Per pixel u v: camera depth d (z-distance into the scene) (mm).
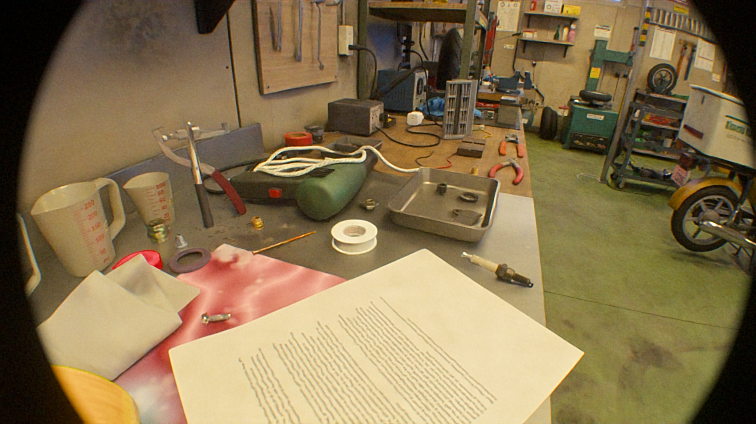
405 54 1582
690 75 3729
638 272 1769
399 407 226
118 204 441
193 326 283
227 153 635
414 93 1175
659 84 3858
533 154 3786
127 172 446
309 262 381
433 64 1797
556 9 3855
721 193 1719
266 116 740
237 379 236
